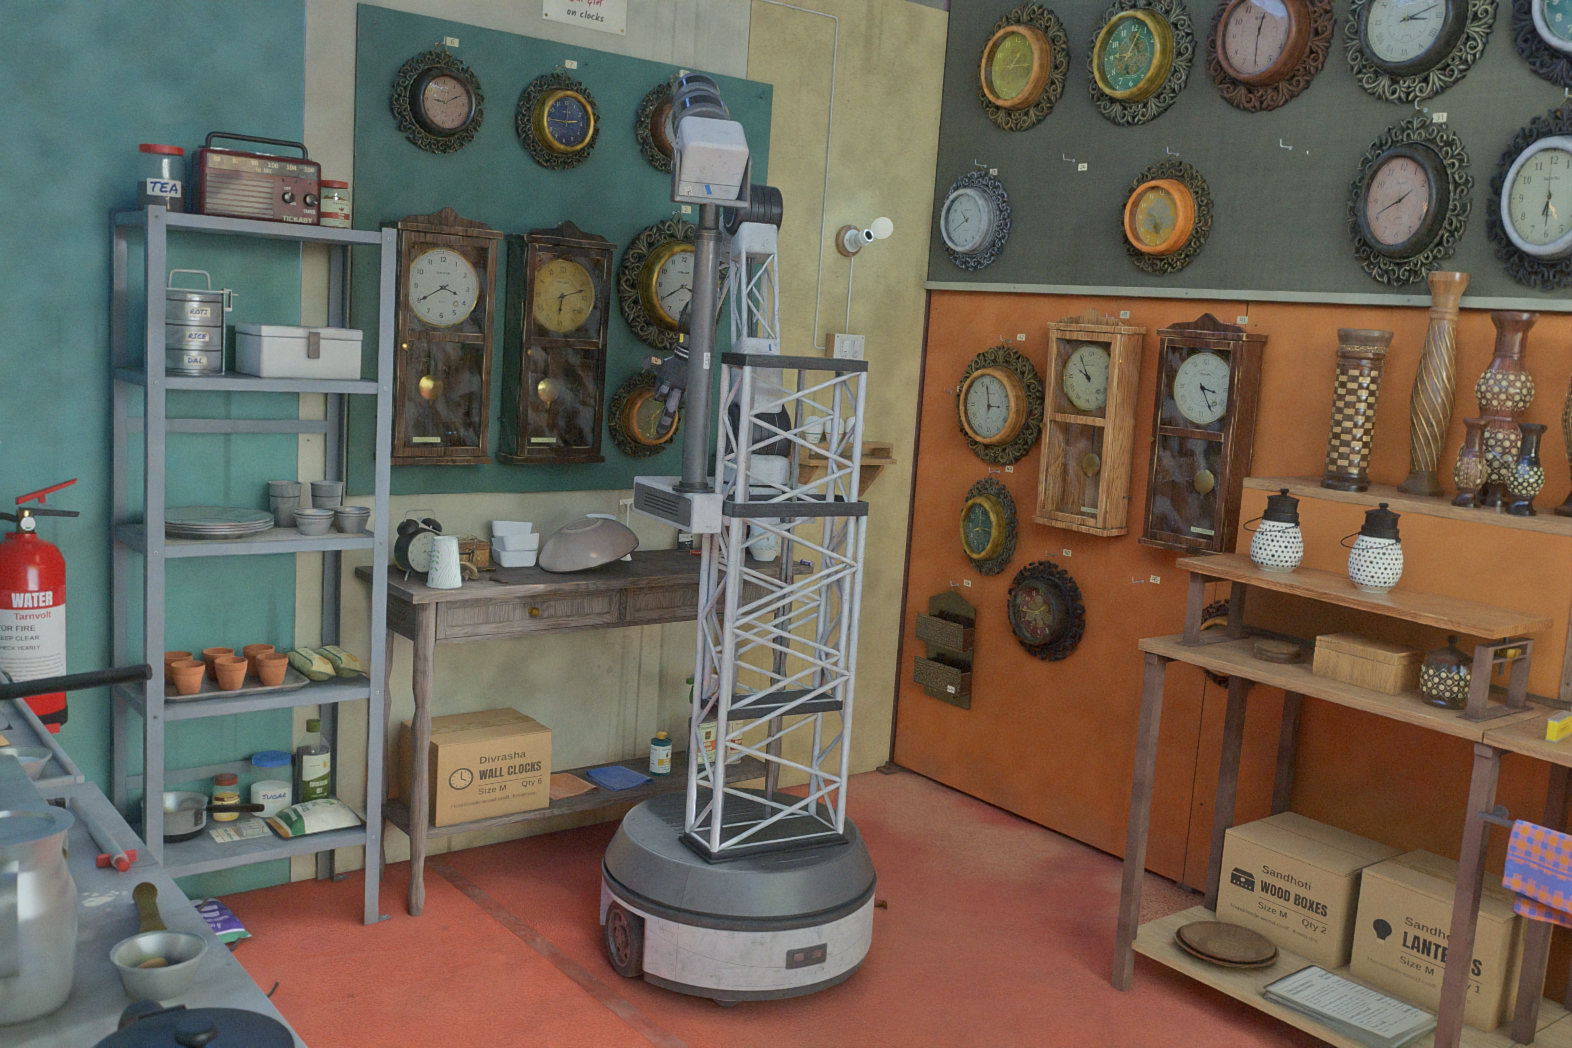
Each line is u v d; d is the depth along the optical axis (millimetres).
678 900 2913
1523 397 2887
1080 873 3841
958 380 4350
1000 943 3363
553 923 3307
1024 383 4091
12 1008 1257
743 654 4194
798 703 3002
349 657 3204
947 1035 2906
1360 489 3050
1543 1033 2838
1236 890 3249
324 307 3266
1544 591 2708
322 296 3259
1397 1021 2780
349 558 3396
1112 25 3724
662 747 3781
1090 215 3906
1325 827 3324
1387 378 3265
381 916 3275
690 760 3029
